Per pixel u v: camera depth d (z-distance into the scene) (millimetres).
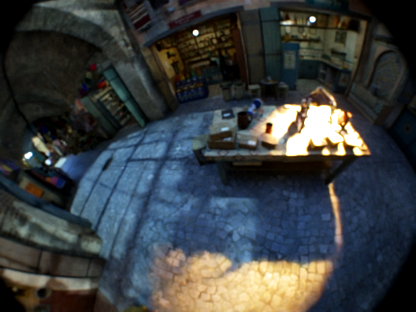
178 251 1306
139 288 1029
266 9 1107
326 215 927
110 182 2699
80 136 5369
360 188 817
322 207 1004
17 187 644
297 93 2551
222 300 794
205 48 3655
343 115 653
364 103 1180
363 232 534
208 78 4366
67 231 1088
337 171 894
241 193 1549
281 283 721
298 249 874
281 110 1185
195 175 1984
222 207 1517
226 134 985
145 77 2811
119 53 1984
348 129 686
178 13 1576
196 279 1025
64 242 974
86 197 2740
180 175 2085
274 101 2590
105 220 1965
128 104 3177
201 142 1775
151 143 3089
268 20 1300
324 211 967
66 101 3501
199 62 4225
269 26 1408
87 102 3328
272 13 1138
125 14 1458
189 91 3673
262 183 1526
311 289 529
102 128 4304
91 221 2068
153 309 812
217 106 3190
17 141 1885
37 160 3940
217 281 956
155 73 2780
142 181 2307
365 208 655
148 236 1539
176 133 2957
